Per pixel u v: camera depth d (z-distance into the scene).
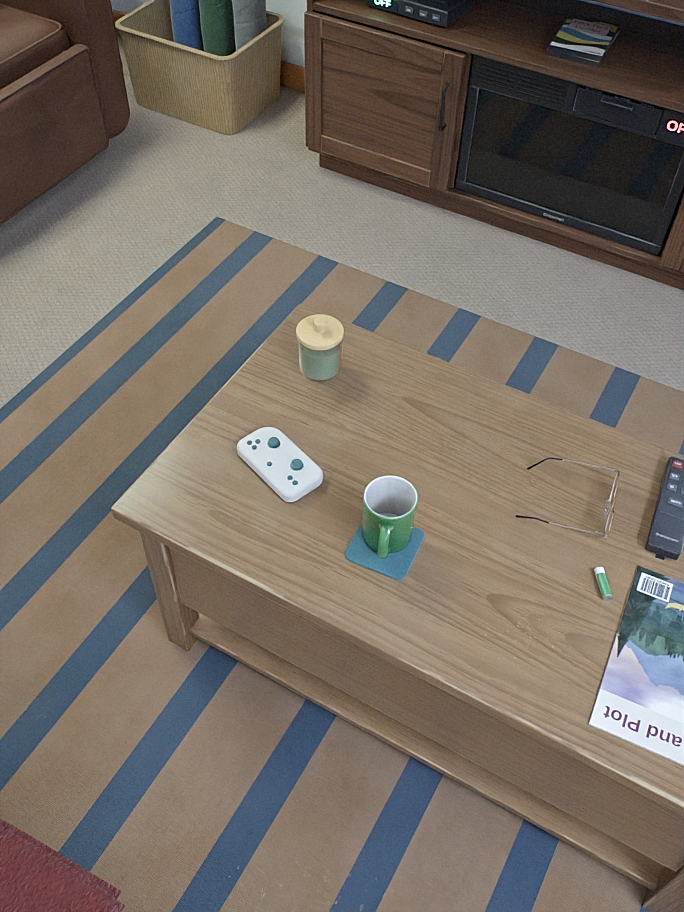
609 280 2.476
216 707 1.645
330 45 2.437
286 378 1.561
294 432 1.480
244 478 1.415
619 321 2.367
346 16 2.368
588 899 1.447
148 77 2.907
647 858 1.430
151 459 2.022
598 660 1.223
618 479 1.368
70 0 2.416
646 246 2.398
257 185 2.737
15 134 2.337
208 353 2.248
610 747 1.145
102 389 2.160
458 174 2.544
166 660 1.703
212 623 1.686
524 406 1.529
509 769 1.366
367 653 1.342
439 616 1.262
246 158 2.832
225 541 1.337
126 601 1.784
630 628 1.252
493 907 1.436
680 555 1.338
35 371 2.201
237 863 1.471
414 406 1.524
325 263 2.490
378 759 1.588
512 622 1.259
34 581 1.809
